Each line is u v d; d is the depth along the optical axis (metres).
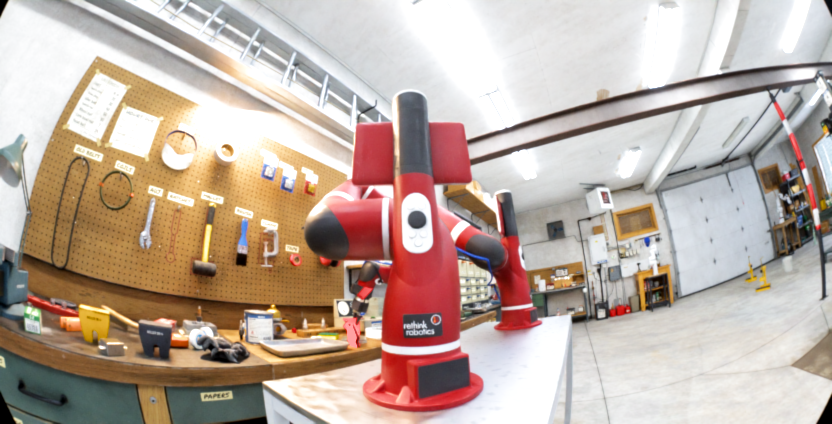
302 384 0.373
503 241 1.093
